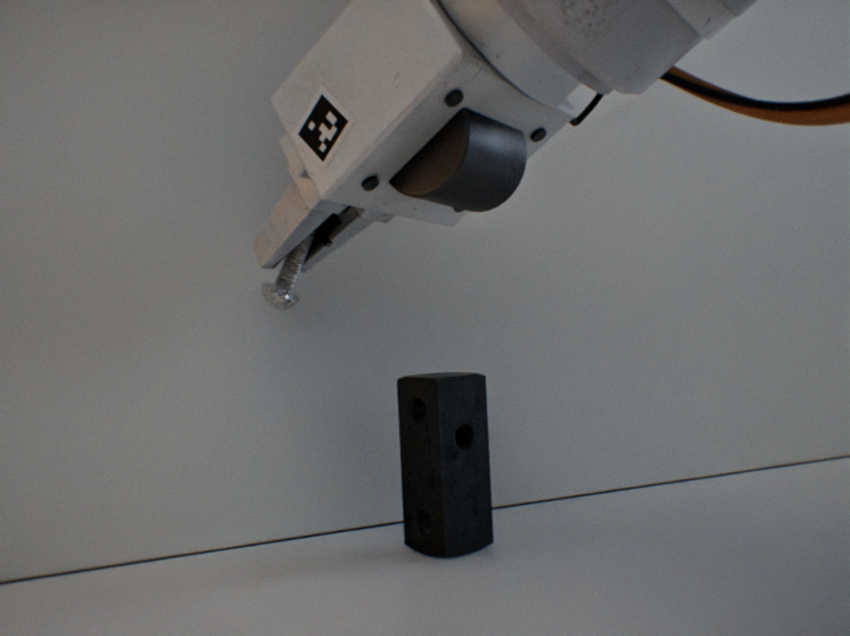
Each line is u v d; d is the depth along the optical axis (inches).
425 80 9.69
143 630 9.84
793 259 18.46
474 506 12.46
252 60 13.77
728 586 10.43
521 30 9.65
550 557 12.02
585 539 12.91
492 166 10.78
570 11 8.89
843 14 19.33
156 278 13.05
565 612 9.76
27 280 12.32
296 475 13.83
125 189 12.91
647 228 16.90
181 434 13.12
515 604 10.11
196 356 13.25
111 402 12.73
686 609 9.69
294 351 13.89
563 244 16.08
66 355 12.50
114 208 12.84
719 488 16.17
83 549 12.51
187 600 10.86
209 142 13.45
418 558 12.28
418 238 14.86
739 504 14.77
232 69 13.64
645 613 9.62
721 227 17.67
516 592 10.55
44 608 10.84
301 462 13.88
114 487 12.71
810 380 18.54
